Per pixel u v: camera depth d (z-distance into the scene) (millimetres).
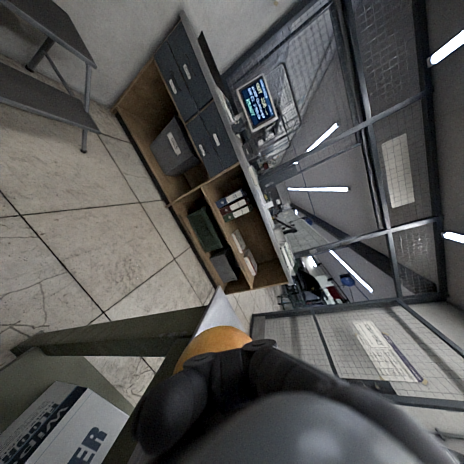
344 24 1061
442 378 1113
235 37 1099
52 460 262
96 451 308
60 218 688
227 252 1840
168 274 1143
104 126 1079
